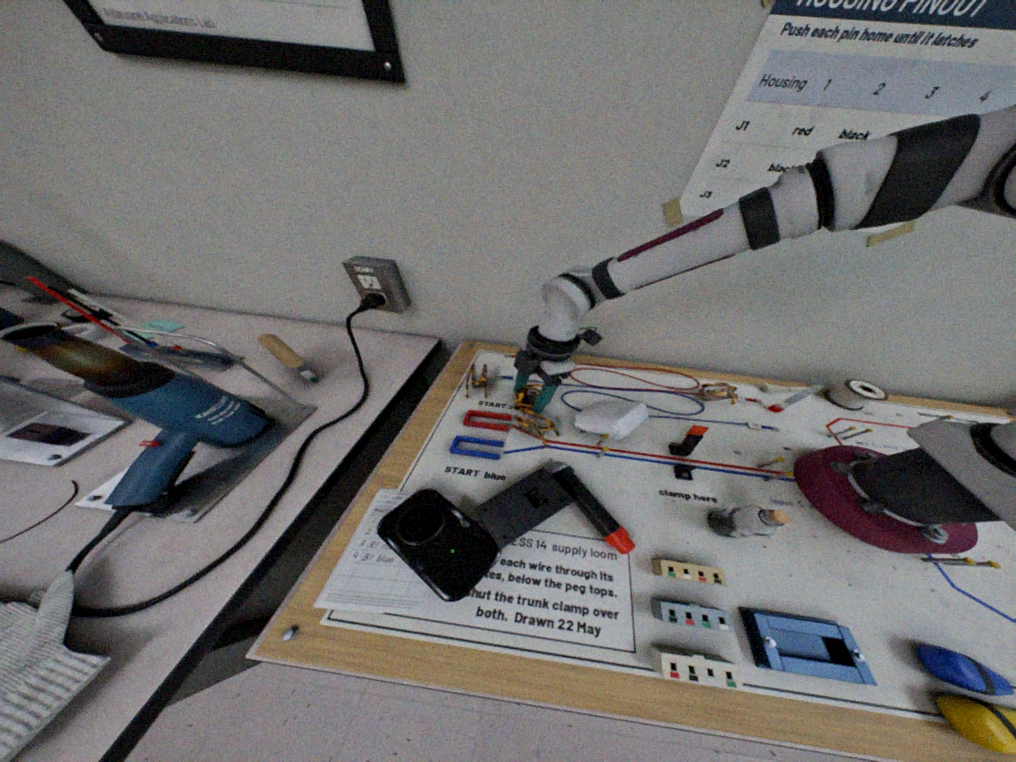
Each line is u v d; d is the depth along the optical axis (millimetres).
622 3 234
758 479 404
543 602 278
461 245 443
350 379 521
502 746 651
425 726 663
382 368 551
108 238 522
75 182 434
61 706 210
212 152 373
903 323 462
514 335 611
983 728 220
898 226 345
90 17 274
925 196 145
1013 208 136
